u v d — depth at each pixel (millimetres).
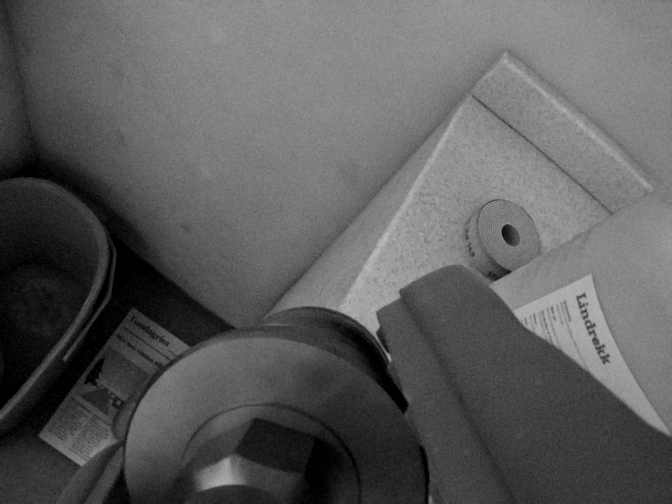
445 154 316
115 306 966
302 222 600
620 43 283
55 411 846
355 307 251
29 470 791
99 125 673
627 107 310
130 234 907
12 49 634
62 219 794
